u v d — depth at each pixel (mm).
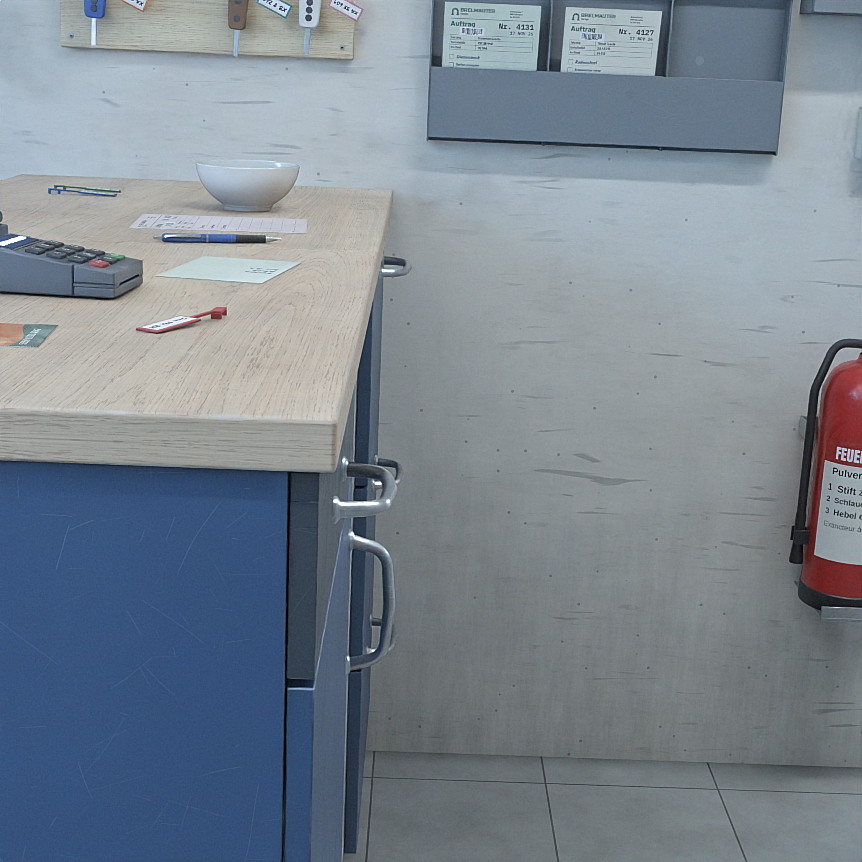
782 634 2562
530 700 2589
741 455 2478
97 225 1734
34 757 943
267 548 908
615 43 2260
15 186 2138
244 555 909
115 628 921
